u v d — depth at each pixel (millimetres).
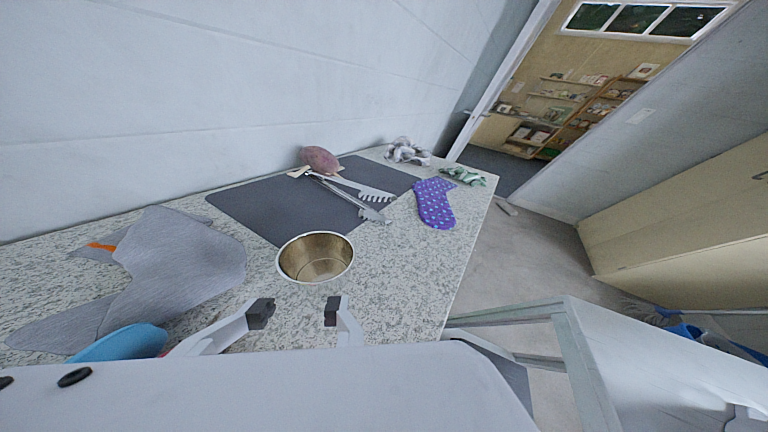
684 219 1073
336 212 312
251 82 277
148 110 218
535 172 3298
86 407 54
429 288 224
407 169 525
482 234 1548
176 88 224
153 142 238
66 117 181
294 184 363
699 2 2355
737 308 1021
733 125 1095
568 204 1829
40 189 195
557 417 691
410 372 69
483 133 4092
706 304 1075
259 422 53
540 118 3810
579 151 1522
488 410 58
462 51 755
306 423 53
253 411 55
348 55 373
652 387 240
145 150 236
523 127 3741
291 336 163
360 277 221
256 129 325
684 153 1256
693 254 951
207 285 167
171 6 187
